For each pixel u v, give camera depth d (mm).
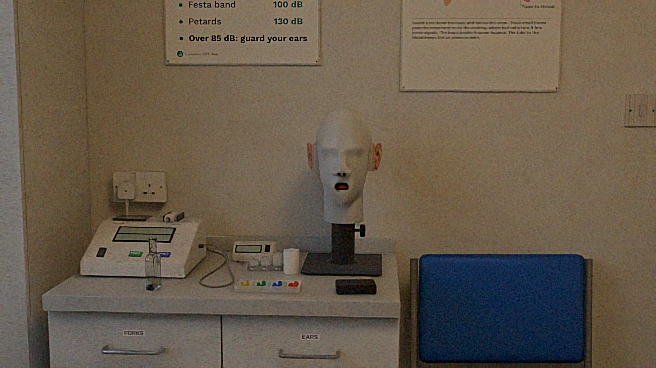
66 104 2145
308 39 2233
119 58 2277
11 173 1881
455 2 2197
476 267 2195
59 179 2103
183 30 2251
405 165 2266
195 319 1840
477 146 2248
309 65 2248
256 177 2296
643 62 2194
